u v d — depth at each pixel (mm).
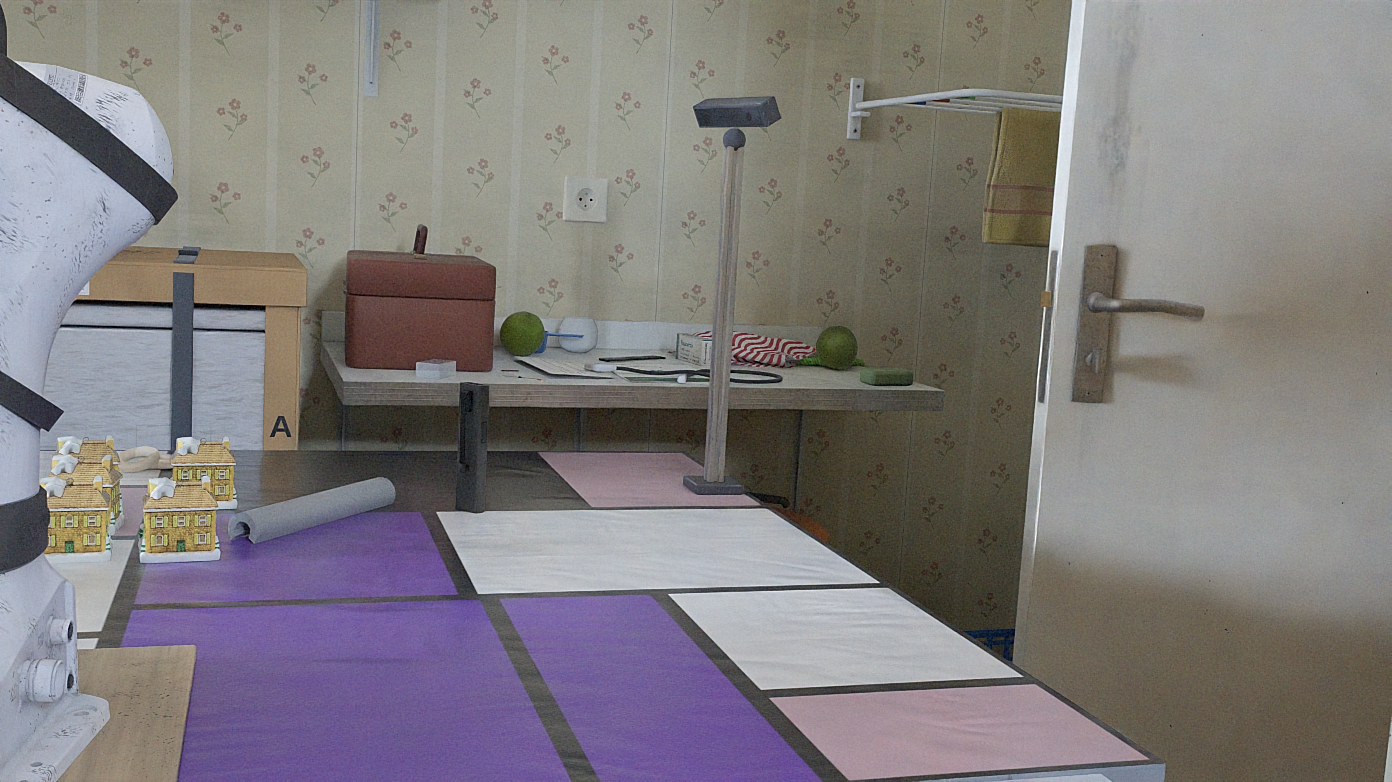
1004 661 1097
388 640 1058
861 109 2560
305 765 823
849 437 2657
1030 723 963
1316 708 1840
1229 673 1814
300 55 2248
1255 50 1707
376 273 1972
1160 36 1686
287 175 2267
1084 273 1708
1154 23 1683
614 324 2461
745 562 1356
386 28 2285
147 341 1803
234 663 989
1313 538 1806
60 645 831
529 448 2459
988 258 2700
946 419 2720
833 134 2562
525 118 2377
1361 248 1763
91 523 1222
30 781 736
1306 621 1821
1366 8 1721
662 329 2491
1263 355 1762
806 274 2583
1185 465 1766
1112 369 1734
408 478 1657
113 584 1162
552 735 890
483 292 2013
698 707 955
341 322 2310
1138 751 924
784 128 2529
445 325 2006
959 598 2785
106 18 2152
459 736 879
